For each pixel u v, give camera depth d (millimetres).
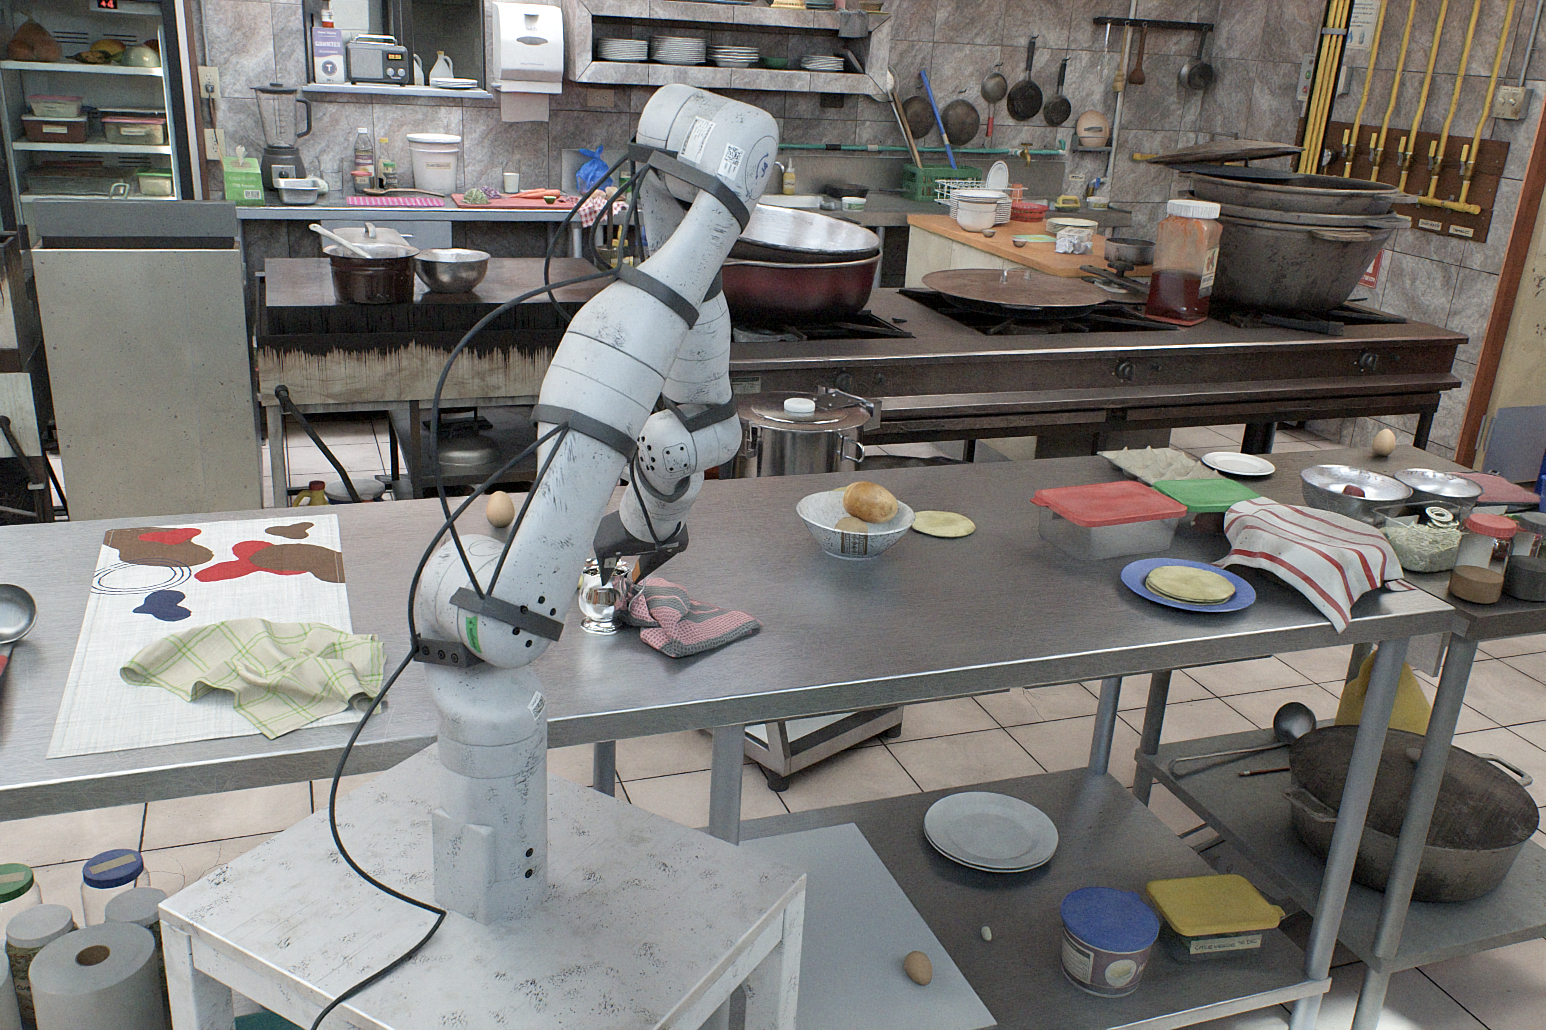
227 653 1568
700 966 1117
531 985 1084
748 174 1100
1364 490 2389
